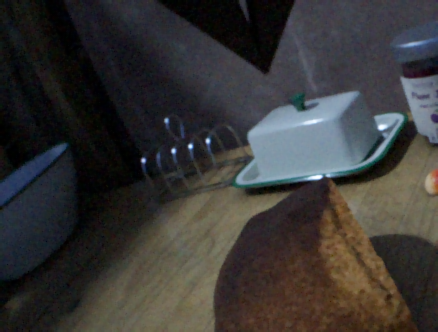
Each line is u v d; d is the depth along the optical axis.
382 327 0.225
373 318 0.225
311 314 0.225
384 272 0.232
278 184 0.522
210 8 0.114
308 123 0.481
